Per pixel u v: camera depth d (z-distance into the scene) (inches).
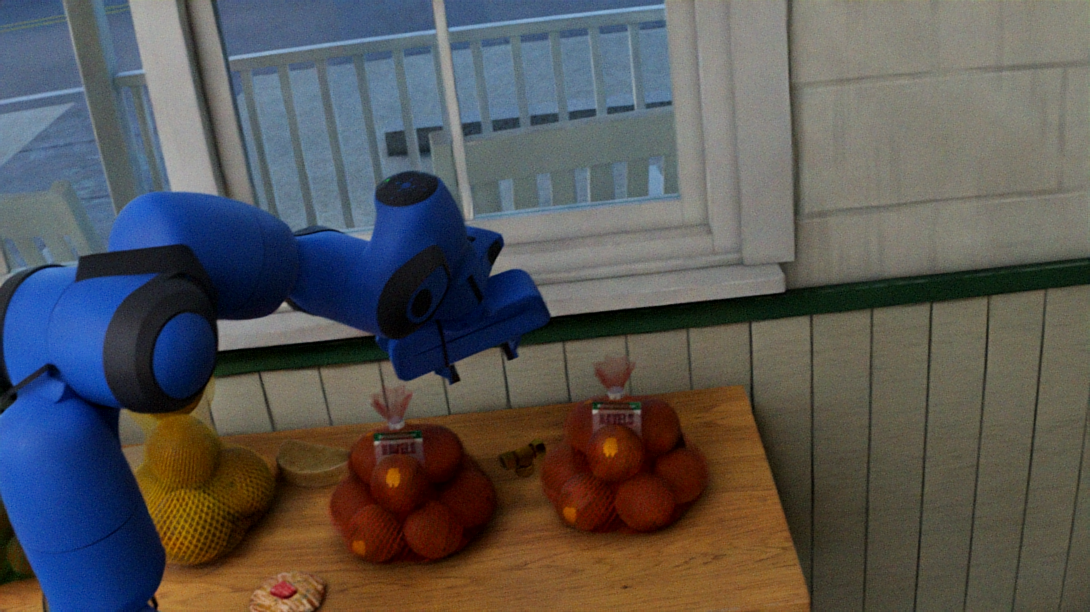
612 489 60.72
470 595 57.49
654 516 59.00
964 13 65.62
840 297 72.38
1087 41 66.29
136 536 37.54
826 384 75.53
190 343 35.67
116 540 36.78
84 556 36.26
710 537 59.52
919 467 78.46
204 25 67.84
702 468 61.09
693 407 70.92
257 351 73.48
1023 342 74.45
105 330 35.05
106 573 36.85
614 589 56.74
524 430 70.72
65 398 36.05
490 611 56.26
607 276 72.50
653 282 71.26
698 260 72.22
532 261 72.88
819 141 68.94
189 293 36.42
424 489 59.27
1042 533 81.21
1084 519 80.79
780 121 67.90
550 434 70.00
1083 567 82.72
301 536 63.33
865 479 78.78
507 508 63.76
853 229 71.37
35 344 36.27
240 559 61.94
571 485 60.10
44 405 35.64
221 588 59.81
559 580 57.82
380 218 50.17
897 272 72.65
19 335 36.71
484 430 71.20
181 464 60.50
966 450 77.95
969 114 68.26
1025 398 76.28
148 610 41.95
